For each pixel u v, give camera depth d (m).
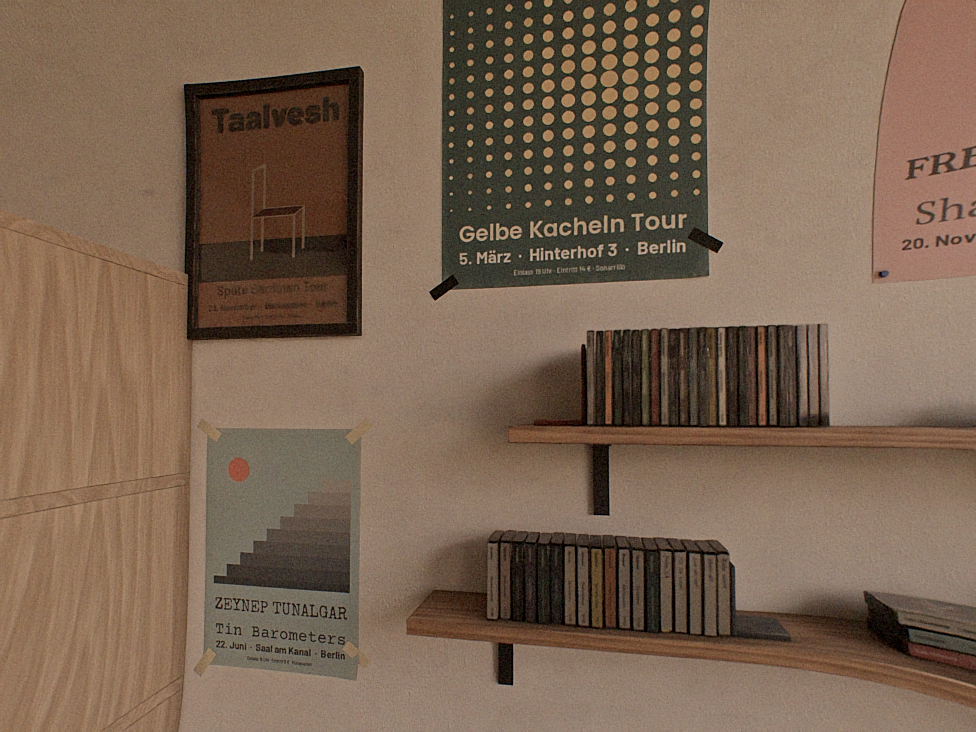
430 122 0.899
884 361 0.758
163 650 0.903
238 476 0.945
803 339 0.634
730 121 0.808
